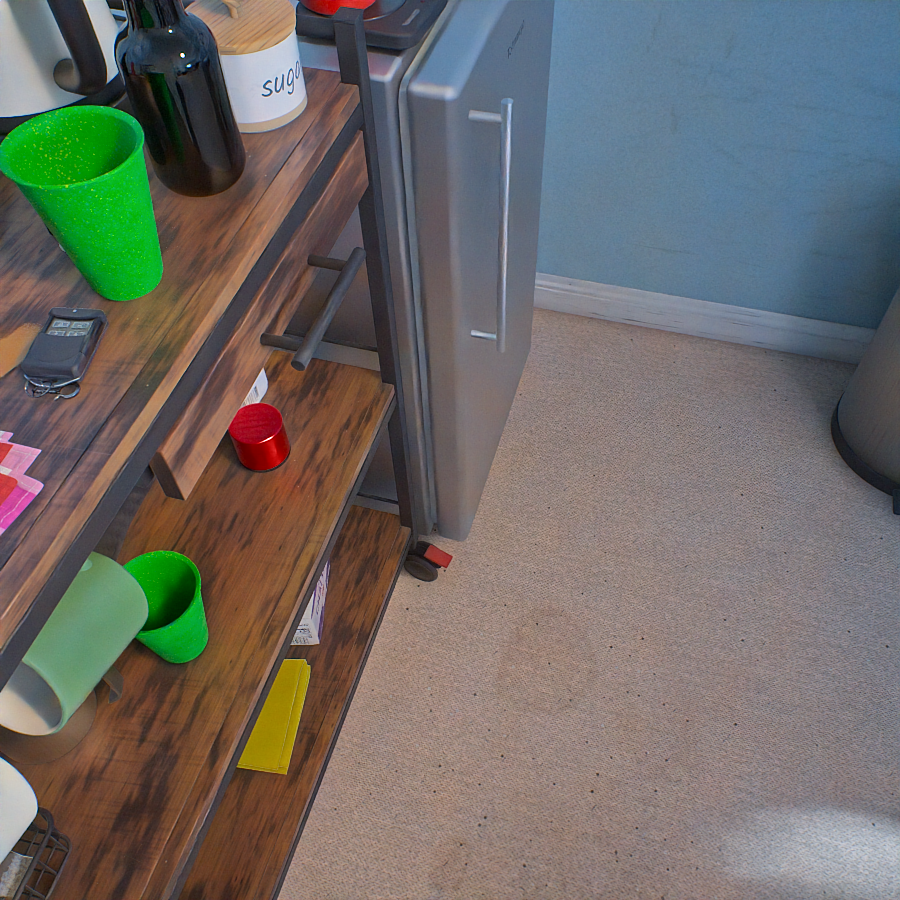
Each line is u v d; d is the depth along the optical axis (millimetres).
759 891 1138
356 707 1300
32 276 613
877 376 1414
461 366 1088
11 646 461
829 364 1698
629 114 1446
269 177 678
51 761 795
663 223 1589
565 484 1540
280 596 891
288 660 1186
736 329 1714
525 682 1317
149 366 557
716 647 1344
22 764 794
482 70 869
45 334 558
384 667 1337
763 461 1559
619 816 1197
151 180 680
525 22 1014
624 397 1661
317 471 987
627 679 1315
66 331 563
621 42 1359
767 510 1495
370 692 1314
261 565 914
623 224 1615
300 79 712
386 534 1321
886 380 1392
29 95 670
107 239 543
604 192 1574
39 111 681
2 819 504
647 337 1757
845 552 1441
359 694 1312
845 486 1521
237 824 1071
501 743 1261
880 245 1501
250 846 1055
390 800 1217
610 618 1378
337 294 690
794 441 1585
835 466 1548
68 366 540
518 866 1162
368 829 1195
